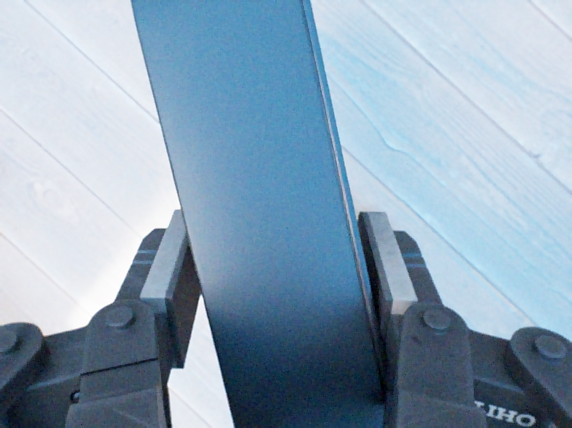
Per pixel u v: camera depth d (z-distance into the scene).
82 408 0.063
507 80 0.221
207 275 0.094
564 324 0.231
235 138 0.091
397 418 0.062
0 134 0.248
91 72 0.240
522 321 0.232
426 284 0.101
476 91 0.223
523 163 0.224
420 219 0.232
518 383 0.079
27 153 0.248
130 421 0.061
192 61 0.090
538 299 0.231
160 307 0.092
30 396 0.078
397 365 0.078
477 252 0.231
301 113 0.091
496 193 0.227
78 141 0.244
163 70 0.090
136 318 0.084
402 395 0.066
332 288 0.094
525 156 0.224
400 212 0.232
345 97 0.229
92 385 0.072
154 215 0.245
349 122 0.230
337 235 0.093
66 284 0.253
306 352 0.095
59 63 0.241
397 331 0.089
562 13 0.216
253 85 0.090
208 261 0.093
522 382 0.078
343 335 0.095
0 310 0.259
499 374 0.081
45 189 0.249
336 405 0.096
